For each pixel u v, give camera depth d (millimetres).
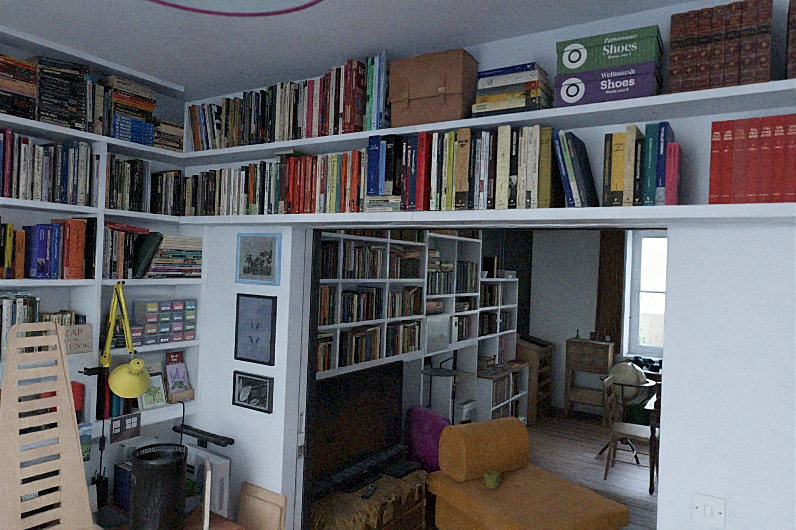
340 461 3397
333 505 3174
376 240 4172
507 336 6796
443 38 2026
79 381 2442
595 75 1670
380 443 3765
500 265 6853
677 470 1677
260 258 2651
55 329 2117
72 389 2355
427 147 1942
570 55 1712
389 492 3376
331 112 2219
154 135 2621
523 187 1764
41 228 2208
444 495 3645
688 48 1534
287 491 2594
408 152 1978
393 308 4427
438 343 5034
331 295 3765
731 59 1479
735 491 1596
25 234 2257
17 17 2001
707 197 1651
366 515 3125
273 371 2604
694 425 1656
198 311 2864
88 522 2108
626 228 1924
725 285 1621
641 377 5435
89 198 2399
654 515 4316
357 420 3532
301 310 2635
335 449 3351
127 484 2407
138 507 2099
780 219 1472
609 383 5206
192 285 2896
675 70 1551
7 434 1941
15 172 2125
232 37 2095
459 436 3711
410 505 3610
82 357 2356
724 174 1479
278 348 2591
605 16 1805
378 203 2048
